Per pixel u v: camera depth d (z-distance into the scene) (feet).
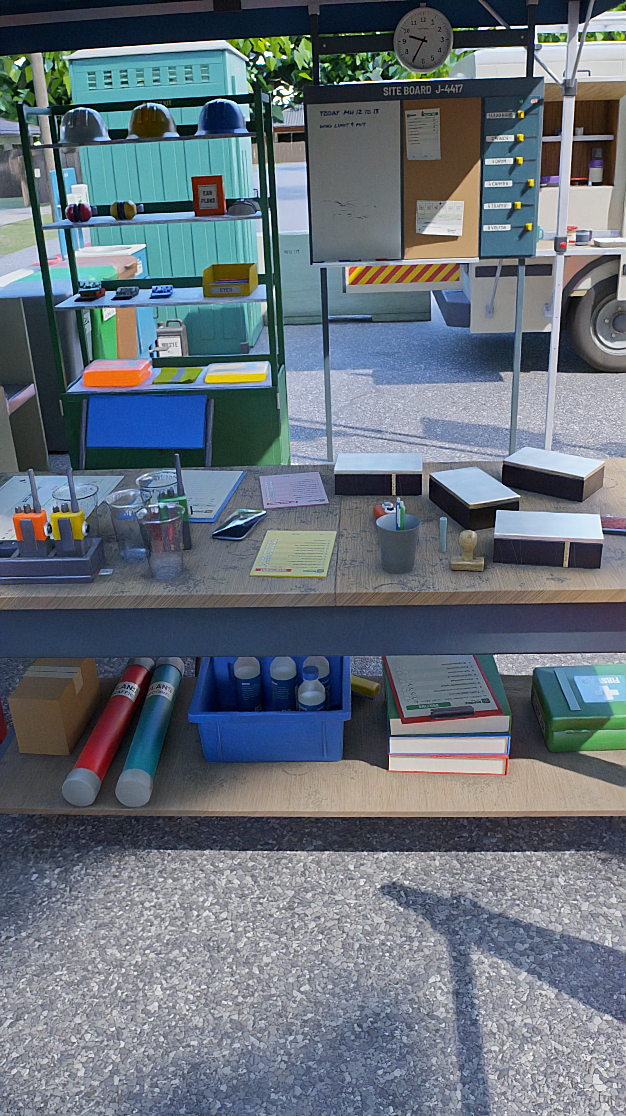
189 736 7.147
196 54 19.673
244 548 5.972
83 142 11.672
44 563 5.537
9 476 7.500
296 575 5.551
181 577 5.617
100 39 12.564
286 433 14.272
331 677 7.357
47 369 15.199
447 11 12.194
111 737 6.832
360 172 12.854
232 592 5.402
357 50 12.226
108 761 6.673
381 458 6.865
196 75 19.860
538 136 12.502
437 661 7.058
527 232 13.072
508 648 5.601
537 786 6.417
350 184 12.932
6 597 5.487
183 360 14.221
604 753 6.716
